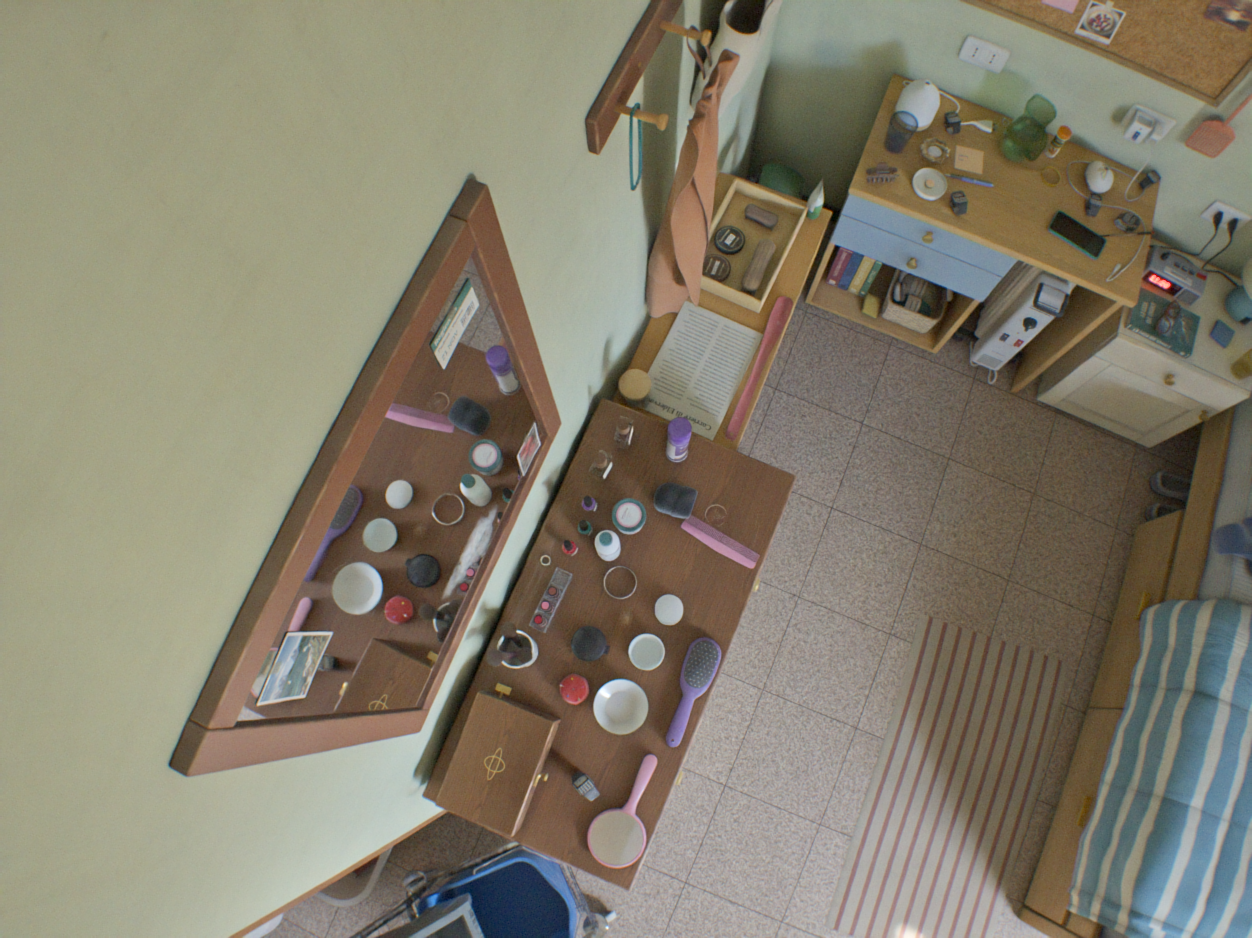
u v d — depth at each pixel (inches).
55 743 18.81
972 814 91.56
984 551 99.42
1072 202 77.96
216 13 15.10
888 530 100.28
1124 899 70.25
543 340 47.98
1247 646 72.93
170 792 25.41
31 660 17.07
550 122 35.12
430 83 24.34
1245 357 82.46
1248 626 73.88
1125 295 75.35
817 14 79.11
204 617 23.94
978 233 77.09
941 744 93.66
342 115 20.81
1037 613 97.40
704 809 92.56
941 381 105.02
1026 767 92.71
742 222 79.09
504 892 86.24
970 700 94.84
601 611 64.78
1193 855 68.65
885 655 96.54
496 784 57.74
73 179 13.58
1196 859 68.57
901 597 98.22
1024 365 102.31
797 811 92.30
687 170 47.90
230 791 29.93
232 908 34.03
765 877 90.53
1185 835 69.05
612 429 68.48
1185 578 84.20
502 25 27.07
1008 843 90.60
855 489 101.63
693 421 74.13
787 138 99.40
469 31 25.15
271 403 23.25
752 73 80.58
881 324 105.06
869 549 99.74
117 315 16.09
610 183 48.09
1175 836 69.24
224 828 30.50
